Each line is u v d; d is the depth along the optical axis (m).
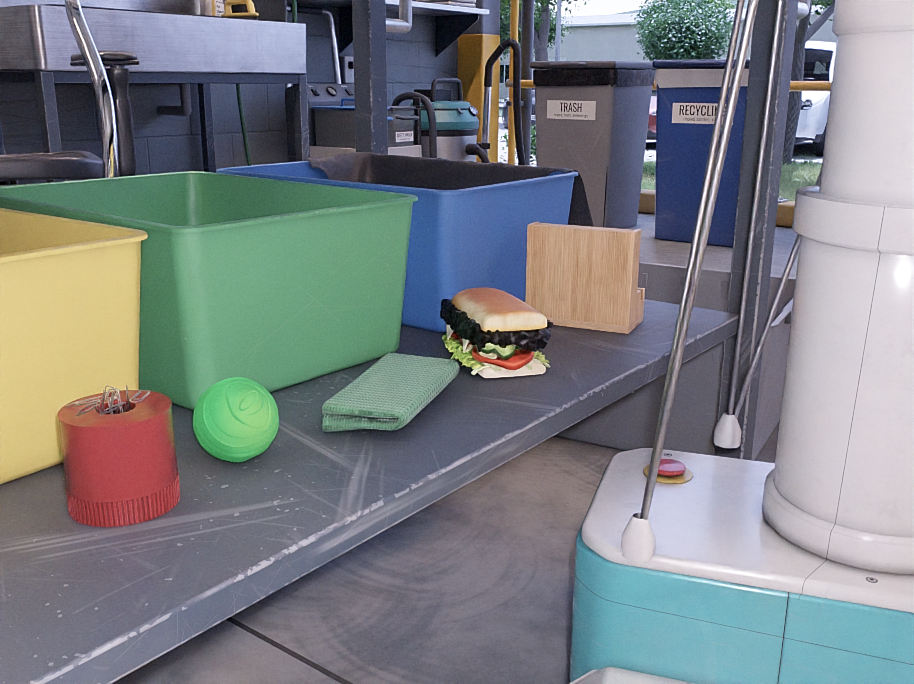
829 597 0.695
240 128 3.744
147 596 0.519
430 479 0.680
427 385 0.799
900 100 0.638
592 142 3.721
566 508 1.344
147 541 0.581
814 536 0.730
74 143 3.186
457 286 1.045
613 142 3.694
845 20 0.666
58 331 0.664
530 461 1.510
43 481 0.666
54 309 0.657
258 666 0.978
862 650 0.693
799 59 12.850
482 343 0.887
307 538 0.586
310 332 0.873
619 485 0.860
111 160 1.317
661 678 0.752
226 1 3.122
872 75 0.650
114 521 0.598
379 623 1.056
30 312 0.642
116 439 0.584
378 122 1.488
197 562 0.556
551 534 1.267
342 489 0.656
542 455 1.535
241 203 1.133
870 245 0.655
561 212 1.199
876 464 0.694
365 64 1.458
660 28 35.618
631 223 3.954
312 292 0.861
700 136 3.441
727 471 0.892
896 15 0.626
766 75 1.080
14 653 0.467
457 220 1.014
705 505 0.820
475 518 1.312
